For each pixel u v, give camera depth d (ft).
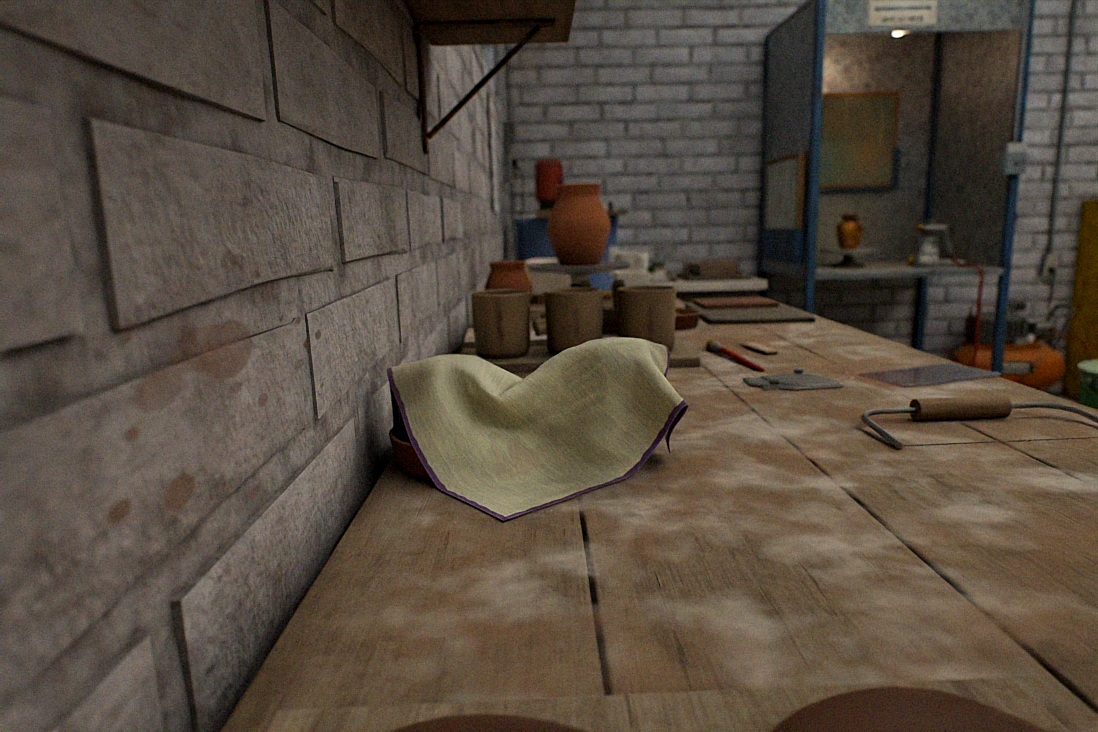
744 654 1.115
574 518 1.644
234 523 1.166
